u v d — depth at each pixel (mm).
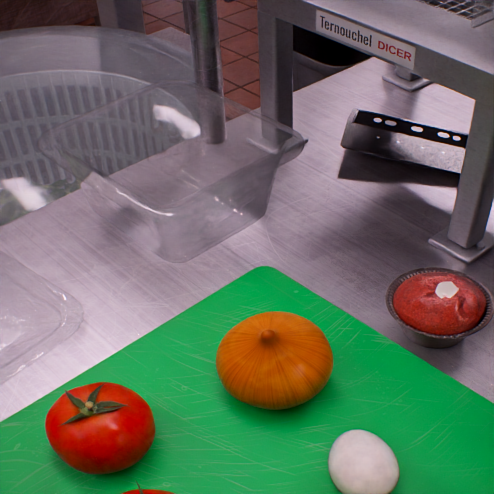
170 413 540
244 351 513
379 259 668
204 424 532
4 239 704
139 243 694
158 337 593
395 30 584
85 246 693
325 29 631
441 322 556
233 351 519
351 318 602
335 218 711
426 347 590
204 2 680
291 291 626
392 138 773
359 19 600
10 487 496
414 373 558
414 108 847
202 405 544
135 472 504
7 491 494
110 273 666
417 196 731
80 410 490
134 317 627
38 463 510
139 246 691
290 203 729
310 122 831
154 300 640
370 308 625
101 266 673
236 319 605
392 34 580
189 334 595
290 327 520
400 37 576
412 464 501
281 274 641
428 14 605
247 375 510
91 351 601
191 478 499
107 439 473
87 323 623
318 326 597
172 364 573
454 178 750
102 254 685
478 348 589
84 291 651
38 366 591
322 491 489
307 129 821
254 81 2576
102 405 489
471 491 483
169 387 557
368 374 560
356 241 686
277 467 504
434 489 486
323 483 493
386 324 612
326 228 701
